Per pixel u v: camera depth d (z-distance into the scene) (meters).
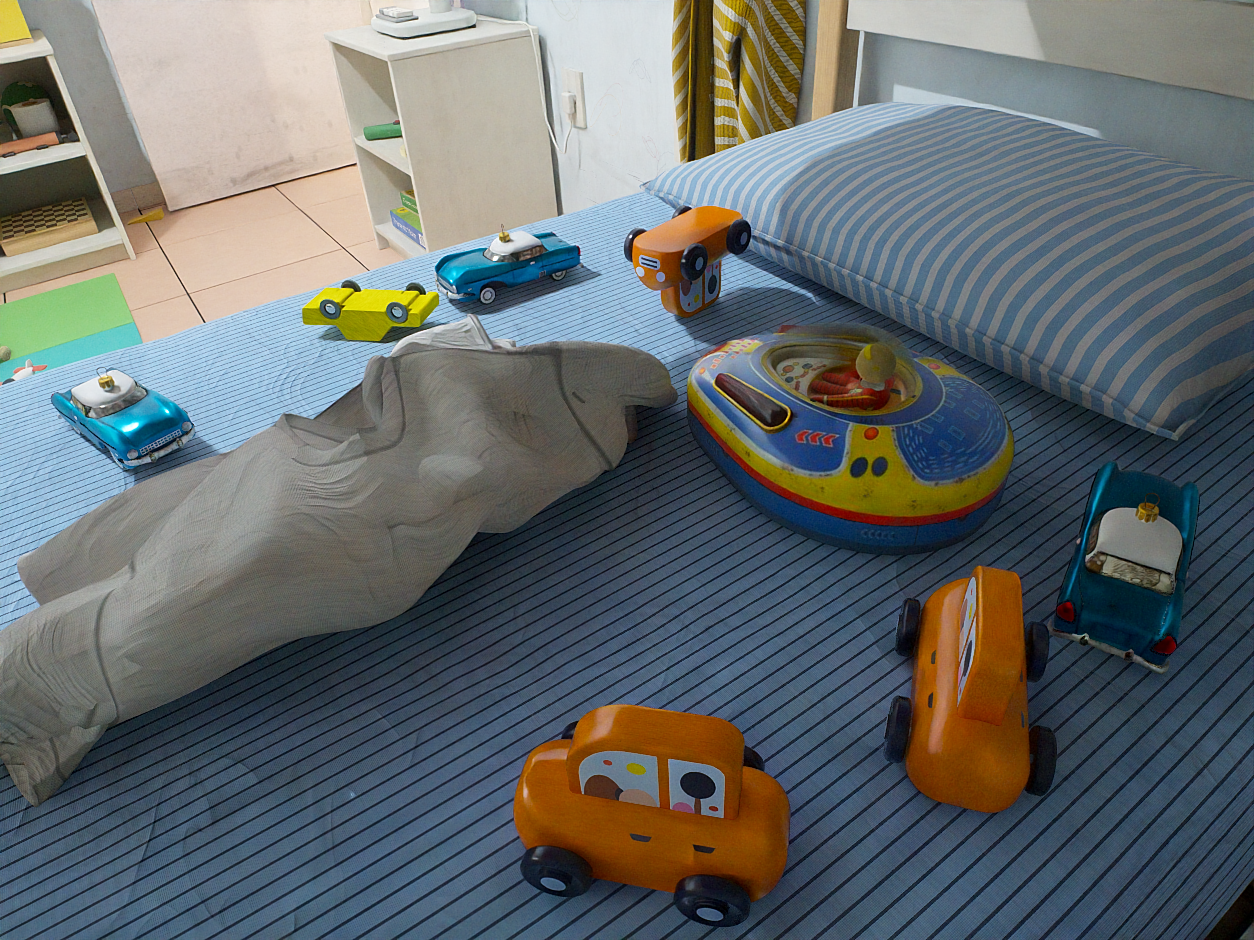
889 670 0.419
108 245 2.311
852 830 0.354
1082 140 0.729
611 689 0.423
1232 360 0.521
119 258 2.366
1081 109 0.956
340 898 0.342
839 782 0.373
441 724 0.412
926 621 0.406
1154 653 0.395
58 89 2.287
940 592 0.412
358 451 0.448
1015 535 0.493
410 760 0.396
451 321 0.758
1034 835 0.345
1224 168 0.855
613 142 1.804
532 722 0.410
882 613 0.451
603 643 0.449
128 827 0.375
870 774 0.375
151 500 0.486
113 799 0.388
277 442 0.483
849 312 0.731
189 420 0.598
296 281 2.164
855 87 1.216
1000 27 0.930
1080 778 0.364
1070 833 0.344
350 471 0.441
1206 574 0.457
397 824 0.369
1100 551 0.422
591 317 0.753
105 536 0.477
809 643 0.437
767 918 0.327
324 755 0.401
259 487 0.447
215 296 2.122
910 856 0.342
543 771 0.339
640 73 1.630
